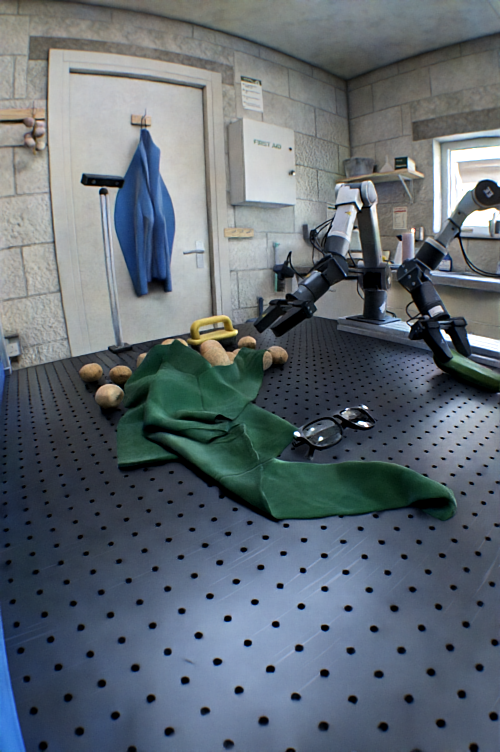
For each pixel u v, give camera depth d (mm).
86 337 1544
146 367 651
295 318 727
